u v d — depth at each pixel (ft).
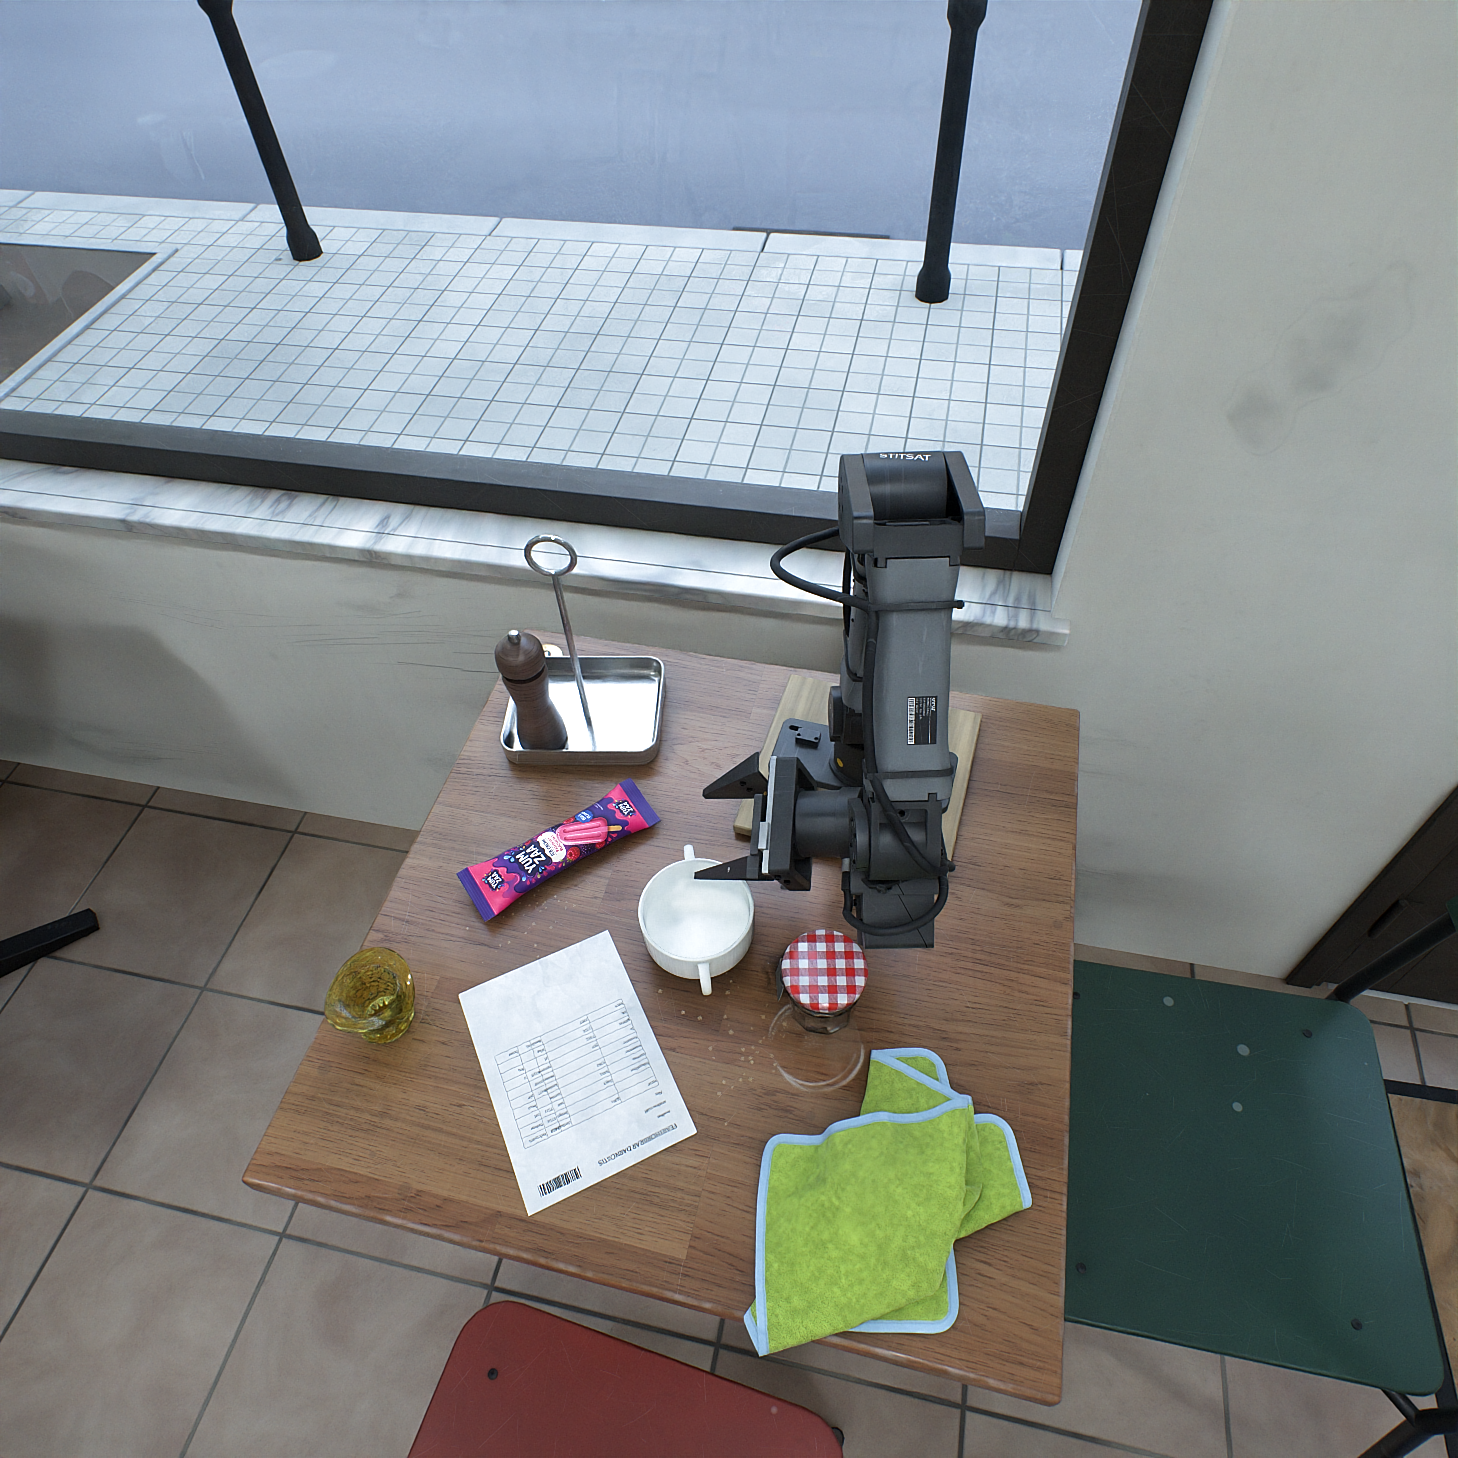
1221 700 4.028
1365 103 2.430
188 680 5.612
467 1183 2.666
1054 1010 2.898
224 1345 4.612
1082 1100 3.678
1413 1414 3.087
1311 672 3.818
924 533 2.131
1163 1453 4.207
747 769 2.800
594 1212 2.607
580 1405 3.151
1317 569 3.463
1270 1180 3.477
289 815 6.511
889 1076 2.732
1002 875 3.188
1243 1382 4.351
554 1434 3.106
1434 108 2.409
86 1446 4.389
